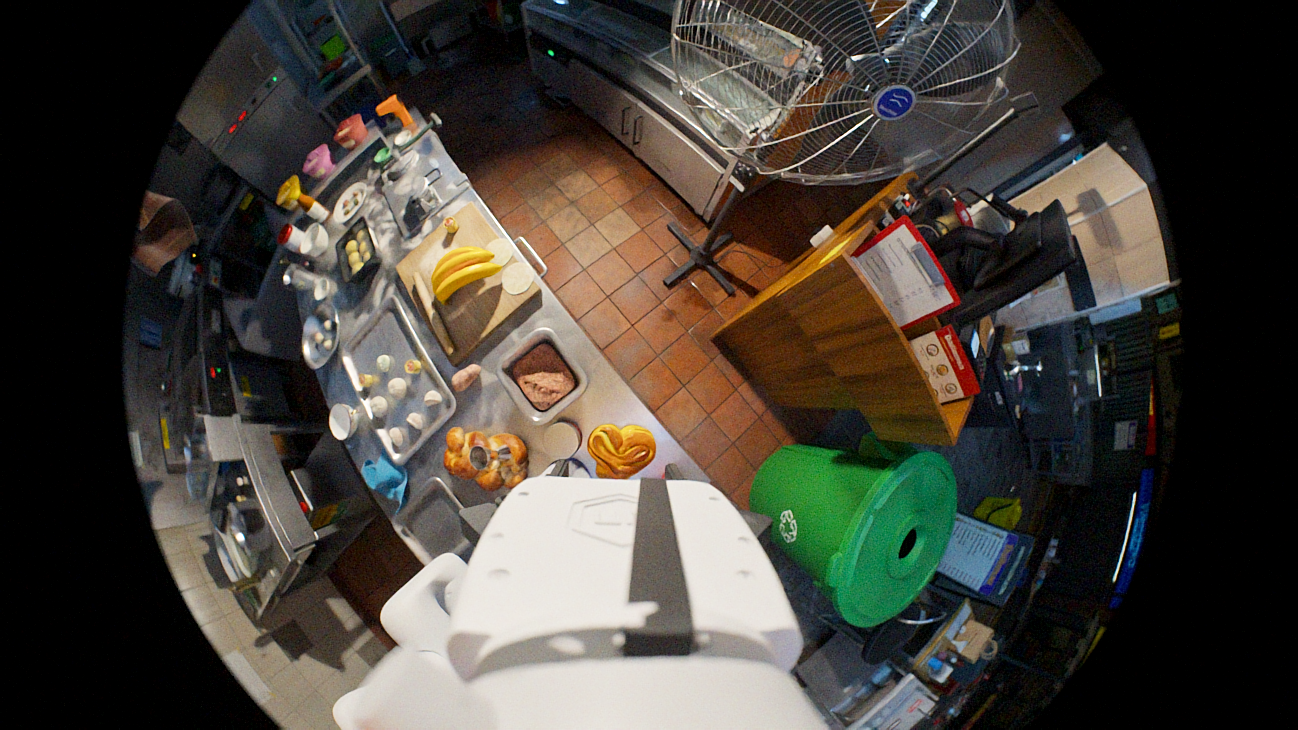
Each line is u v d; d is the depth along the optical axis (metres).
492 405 0.649
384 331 0.634
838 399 1.050
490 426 0.640
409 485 0.582
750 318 1.232
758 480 1.443
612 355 1.533
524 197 1.619
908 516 0.699
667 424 1.509
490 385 0.656
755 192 1.819
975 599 0.857
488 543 0.073
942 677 0.558
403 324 0.645
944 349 0.530
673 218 1.705
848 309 0.586
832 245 0.747
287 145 0.703
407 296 0.658
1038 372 0.532
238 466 0.370
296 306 0.900
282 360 1.204
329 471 0.917
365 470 0.528
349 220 0.662
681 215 1.713
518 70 1.821
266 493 0.438
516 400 0.597
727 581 0.065
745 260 1.715
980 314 0.402
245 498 0.353
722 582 0.064
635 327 1.570
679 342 1.584
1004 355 0.711
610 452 0.623
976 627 0.648
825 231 1.190
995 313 0.591
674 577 0.056
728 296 1.664
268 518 0.380
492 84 1.767
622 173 1.722
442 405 0.630
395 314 0.646
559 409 0.606
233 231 0.622
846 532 0.700
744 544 0.084
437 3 1.444
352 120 0.545
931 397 0.495
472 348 0.643
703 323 1.617
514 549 0.072
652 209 1.697
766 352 1.310
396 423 0.603
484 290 0.665
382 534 1.177
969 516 1.325
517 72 1.815
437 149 0.730
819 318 0.690
